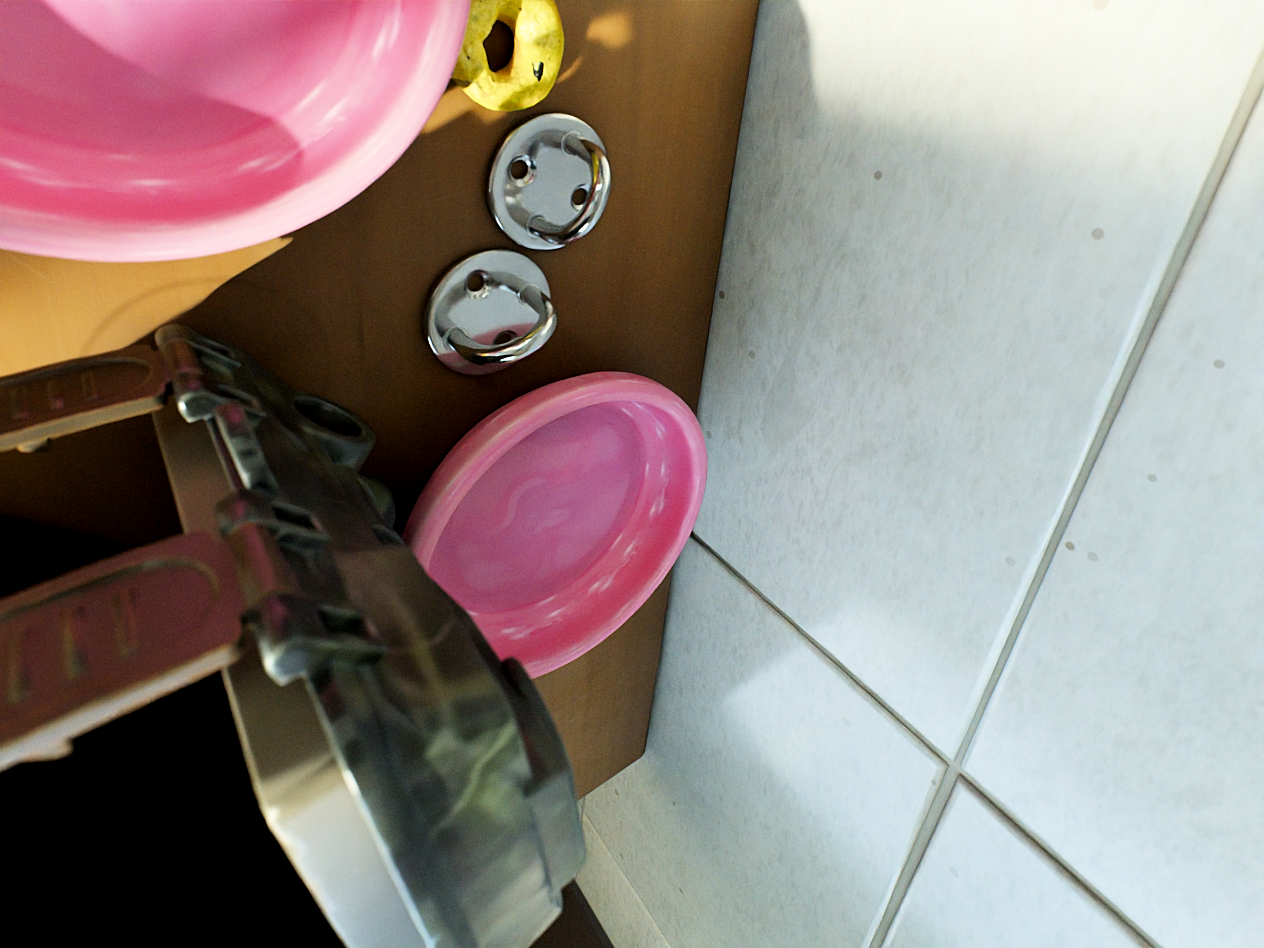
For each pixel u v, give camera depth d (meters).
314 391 0.196
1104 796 0.205
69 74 0.132
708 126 0.248
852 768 0.284
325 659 0.087
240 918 0.152
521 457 0.243
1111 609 0.193
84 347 0.158
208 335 0.173
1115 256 0.176
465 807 0.094
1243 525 0.166
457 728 0.091
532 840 0.105
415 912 0.090
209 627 0.086
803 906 0.326
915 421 0.230
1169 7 0.158
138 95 0.140
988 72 0.192
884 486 0.245
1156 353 0.173
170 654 0.082
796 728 0.306
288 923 0.146
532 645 0.268
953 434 0.221
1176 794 0.189
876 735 0.270
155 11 0.136
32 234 0.121
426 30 0.151
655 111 0.231
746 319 0.282
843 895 0.303
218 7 0.142
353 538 0.126
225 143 0.151
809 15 0.232
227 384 0.139
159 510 0.183
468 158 0.197
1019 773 0.225
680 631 0.364
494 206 0.205
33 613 0.088
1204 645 0.177
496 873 0.103
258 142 0.154
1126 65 0.167
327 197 0.149
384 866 0.095
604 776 0.388
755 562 0.307
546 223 0.209
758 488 0.296
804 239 0.252
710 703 0.355
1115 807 0.203
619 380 0.230
